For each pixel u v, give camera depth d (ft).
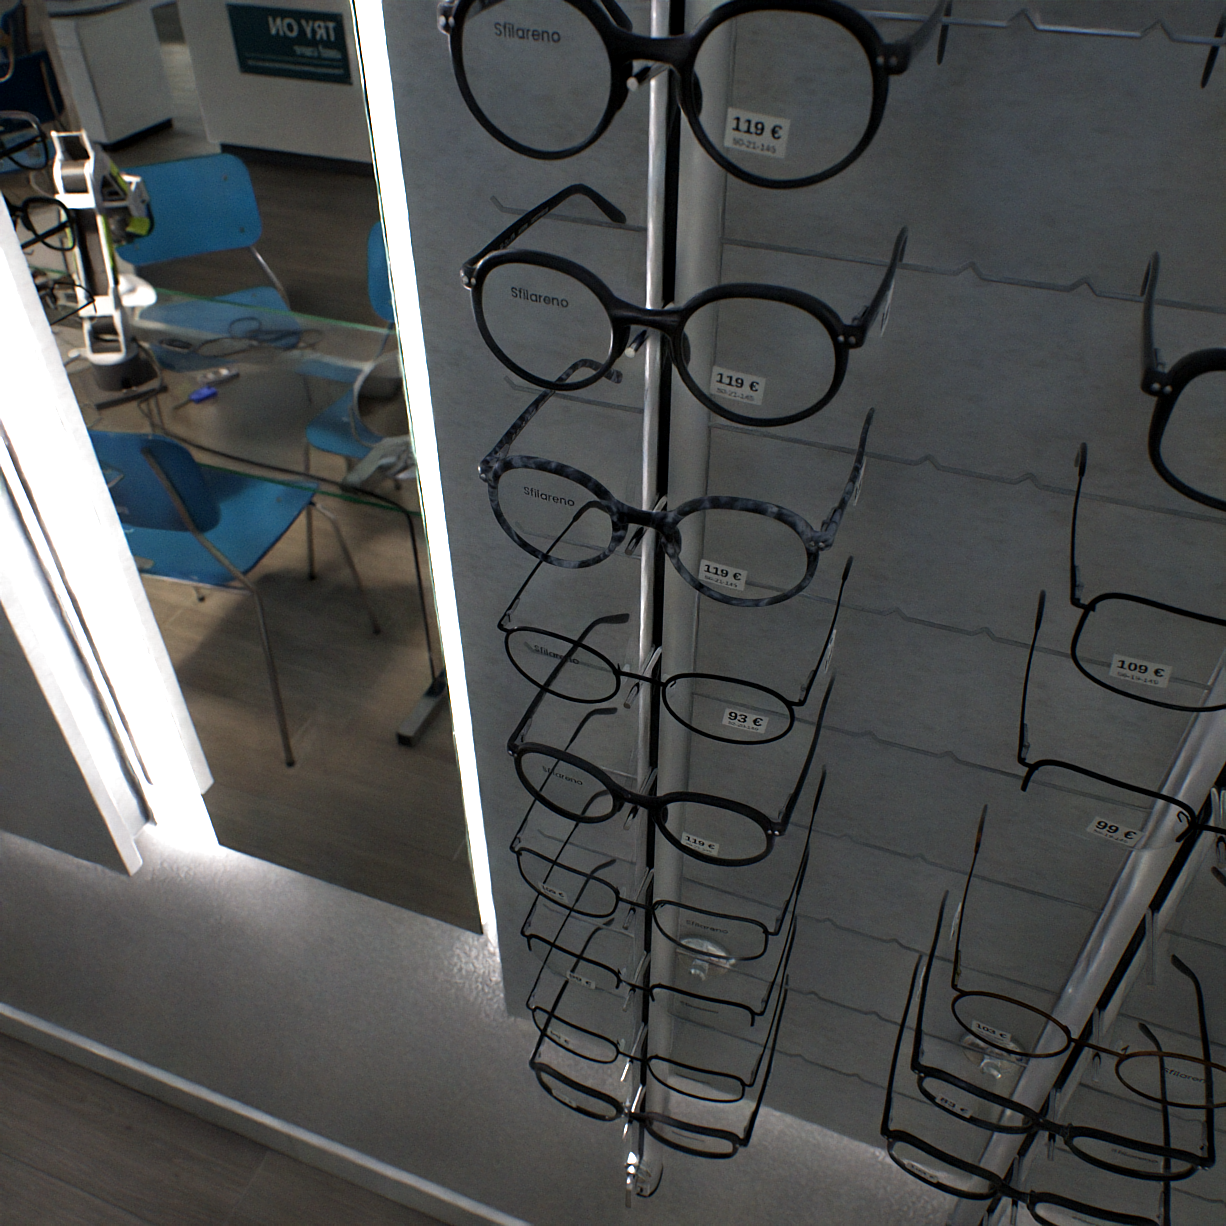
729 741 1.467
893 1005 2.601
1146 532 1.639
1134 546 1.660
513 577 2.183
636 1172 2.497
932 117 1.399
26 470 3.040
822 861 2.373
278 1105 5.516
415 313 2.240
